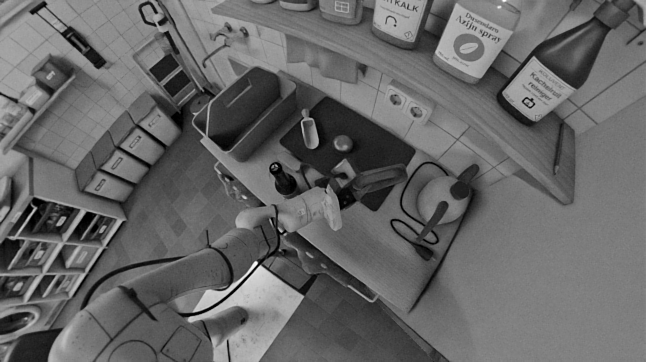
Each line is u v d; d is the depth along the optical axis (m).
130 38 1.124
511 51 0.269
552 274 0.194
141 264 0.193
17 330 0.710
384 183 0.549
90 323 0.070
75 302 1.154
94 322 0.071
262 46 0.810
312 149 0.710
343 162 0.377
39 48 0.629
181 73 1.703
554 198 0.267
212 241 1.456
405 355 1.109
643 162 0.123
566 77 0.161
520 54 0.260
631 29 0.113
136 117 1.346
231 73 1.307
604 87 0.179
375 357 1.118
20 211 0.629
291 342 1.176
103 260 1.347
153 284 0.133
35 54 0.625
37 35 0.586
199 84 1.946
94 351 0.062
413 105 0.523
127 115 1.369
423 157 0.694
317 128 0.743
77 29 0.764
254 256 0.301
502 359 0.178
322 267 0.633
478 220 0.524
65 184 1.004
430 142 0.644
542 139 0.251
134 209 1.556
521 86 0.222
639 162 0.128
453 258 0.527
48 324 0.984
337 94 0.780
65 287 1.087
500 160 0.477
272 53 0.812
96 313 0.076
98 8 0.799
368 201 0.637
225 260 0.233
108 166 1.270
